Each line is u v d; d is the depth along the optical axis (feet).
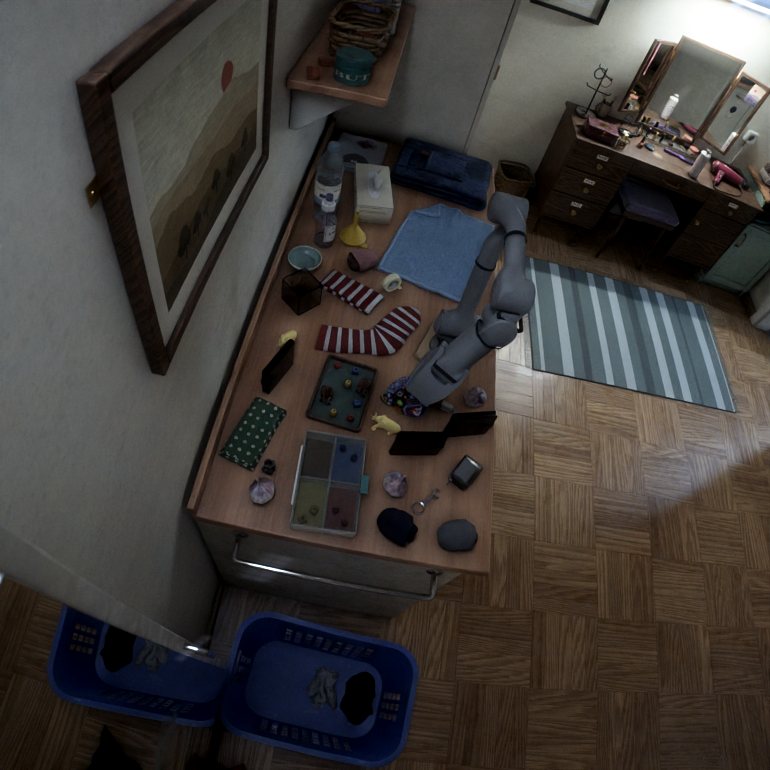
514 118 9.816
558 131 9.560
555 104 9.396
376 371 4.343
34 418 1.415
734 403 9.058
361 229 5.198
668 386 8.912
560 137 9.384
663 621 6.516
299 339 4.441
